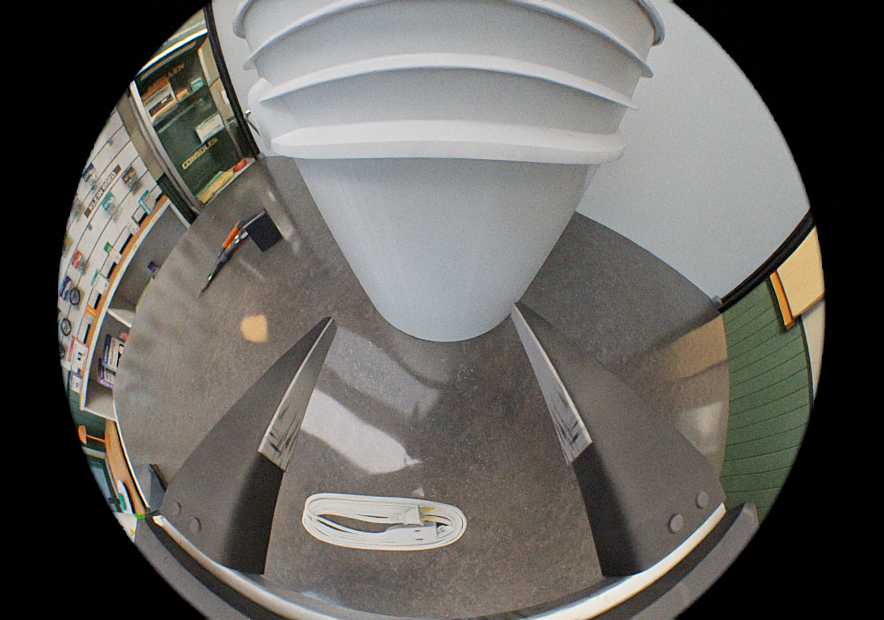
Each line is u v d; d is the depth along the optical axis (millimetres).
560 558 174
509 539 201
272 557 155
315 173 110
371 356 317
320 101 62
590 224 448
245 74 304
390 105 64
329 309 350
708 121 108
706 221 255
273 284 374
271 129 83
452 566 183
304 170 116
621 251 416
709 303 360
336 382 299
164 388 257
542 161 77
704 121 115
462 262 157
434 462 256
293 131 82
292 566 155
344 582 156
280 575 138
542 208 121
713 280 329
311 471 240
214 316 343
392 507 221
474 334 313
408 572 177
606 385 54
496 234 134
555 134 73
